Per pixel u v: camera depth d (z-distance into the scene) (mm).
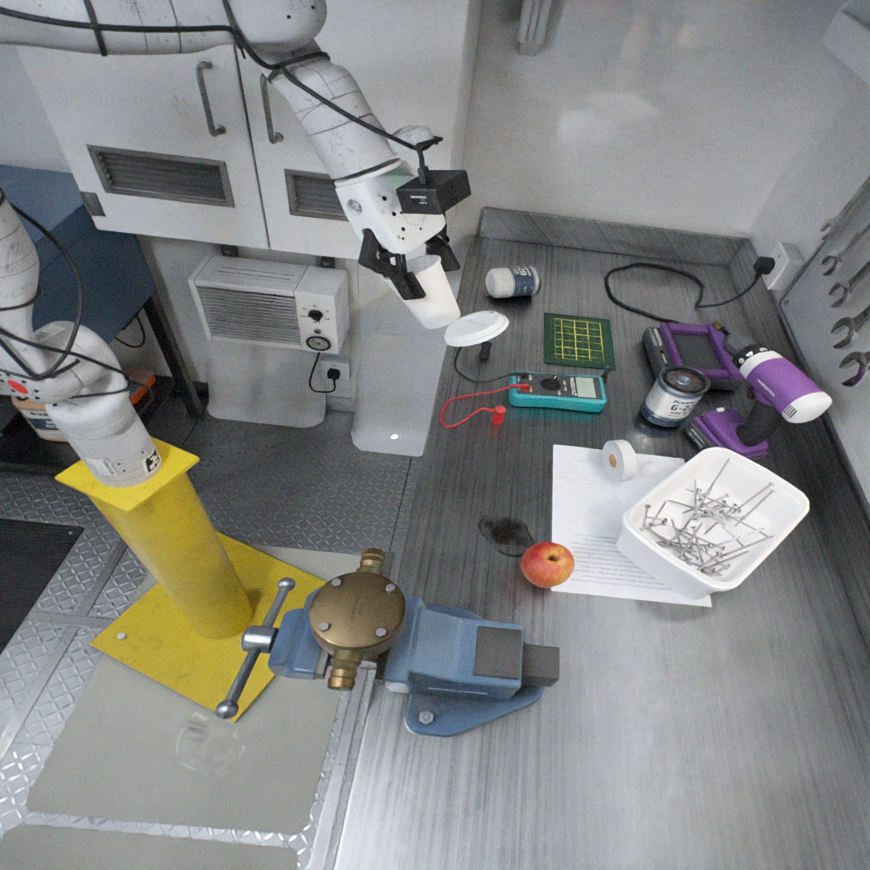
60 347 731
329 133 621
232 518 1834
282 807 1333
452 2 883
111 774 1344
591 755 705
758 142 1289
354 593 600
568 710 738
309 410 2128
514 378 1108
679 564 804
